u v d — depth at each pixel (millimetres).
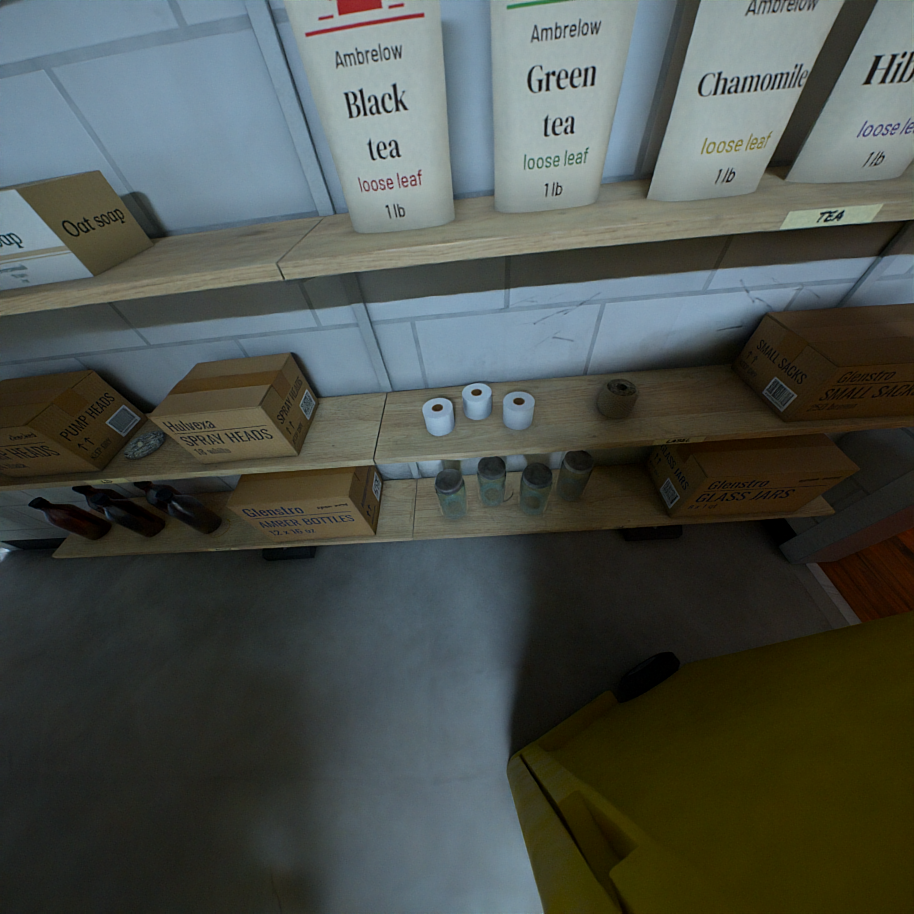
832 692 299
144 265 405
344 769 912
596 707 890
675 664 862
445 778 882
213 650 1155
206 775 927
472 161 461
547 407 694
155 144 436
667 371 739
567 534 1330
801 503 842
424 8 274
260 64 383
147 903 771
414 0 270
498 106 339
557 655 1052
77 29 355
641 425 634
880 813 170
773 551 1205
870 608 1050
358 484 847
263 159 453
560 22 291
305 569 1333
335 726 980
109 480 678
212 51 373
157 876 801
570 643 1071
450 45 376
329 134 339
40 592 1368
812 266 581
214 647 1161
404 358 725
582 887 232
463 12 357
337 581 1286
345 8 273
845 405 568
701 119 323
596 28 294
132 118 415
